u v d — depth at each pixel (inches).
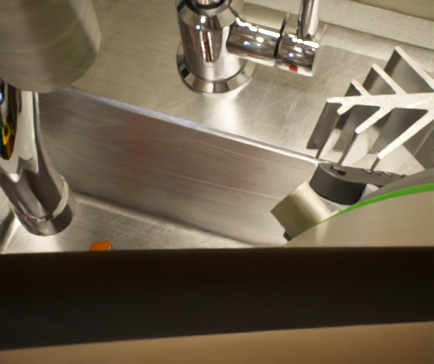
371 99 15.35
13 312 2.14
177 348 3.26
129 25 28.75
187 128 27.74
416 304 2.72
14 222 34.11
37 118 15.35
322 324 2.62
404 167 26.71
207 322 2.40
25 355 3.37
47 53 4.08
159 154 29.71
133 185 32.28
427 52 27.80
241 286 2.43
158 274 2.33
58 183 17.07
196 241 33.53
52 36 4.00
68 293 2.20
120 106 27.98
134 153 30.21
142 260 2.33
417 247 2.83
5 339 2.15
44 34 3.96
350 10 28.59
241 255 2.48
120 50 28.49
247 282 2.44
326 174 12.16
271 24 25.46
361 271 2.62
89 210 34.15
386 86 15.58
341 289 2.58
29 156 15.60
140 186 32.17
